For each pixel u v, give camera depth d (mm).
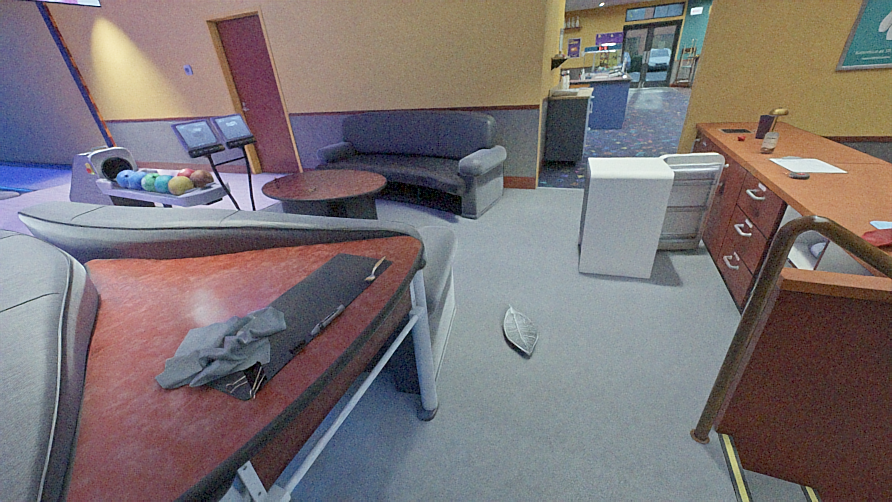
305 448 1438
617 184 2111
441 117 3729
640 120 7588
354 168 3960
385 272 1119
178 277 1191
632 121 7552
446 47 3751
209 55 5018
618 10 12971
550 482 1253
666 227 2552
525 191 4046
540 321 2025
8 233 1303
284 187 3008
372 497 1253
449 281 1908
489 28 3515
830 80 2772
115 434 660
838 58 2702
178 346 872
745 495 1169
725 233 2247
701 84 3084
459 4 3520
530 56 3489
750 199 1963
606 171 2123
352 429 1499
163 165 6609
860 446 1179
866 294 975
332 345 834
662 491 1201
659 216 2122
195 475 579
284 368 779
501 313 2116
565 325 1979
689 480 1226
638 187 2083
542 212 3457
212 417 678
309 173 3384
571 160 4739
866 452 1181
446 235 1789
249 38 4769
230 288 1102
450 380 1693
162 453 619
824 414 1177
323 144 4961
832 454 1230
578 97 4364
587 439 1383
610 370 1675
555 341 1874
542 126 4350
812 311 1051
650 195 2083
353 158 4242
